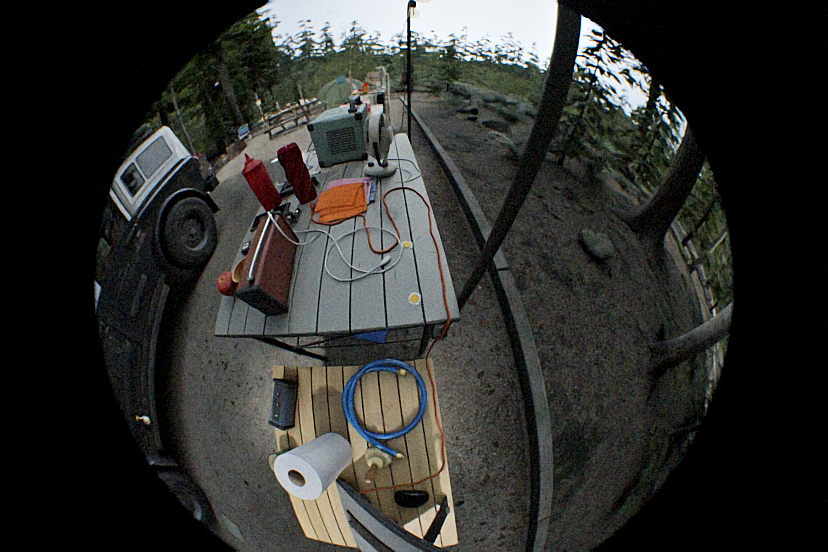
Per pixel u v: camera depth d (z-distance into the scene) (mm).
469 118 3236
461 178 1632
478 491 590
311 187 509
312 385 505
